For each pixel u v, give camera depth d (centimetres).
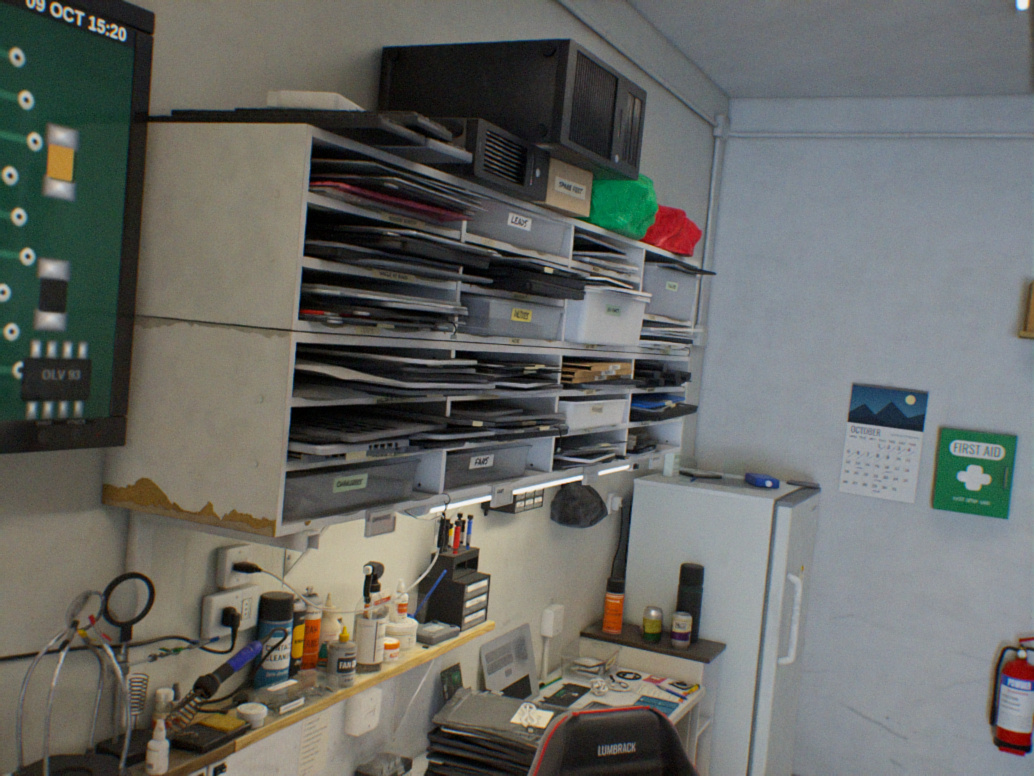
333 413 186.0
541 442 252.1
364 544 246.2
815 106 464.5
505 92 216.3
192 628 196.8
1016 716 419.8
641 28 371.8
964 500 429.8
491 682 309.0
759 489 396.1
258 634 211.1
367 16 226.1
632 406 308.1
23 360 148.4
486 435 195.1
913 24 355.1
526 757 253.6
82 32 151.5
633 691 347.0
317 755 237.5
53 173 149.6
